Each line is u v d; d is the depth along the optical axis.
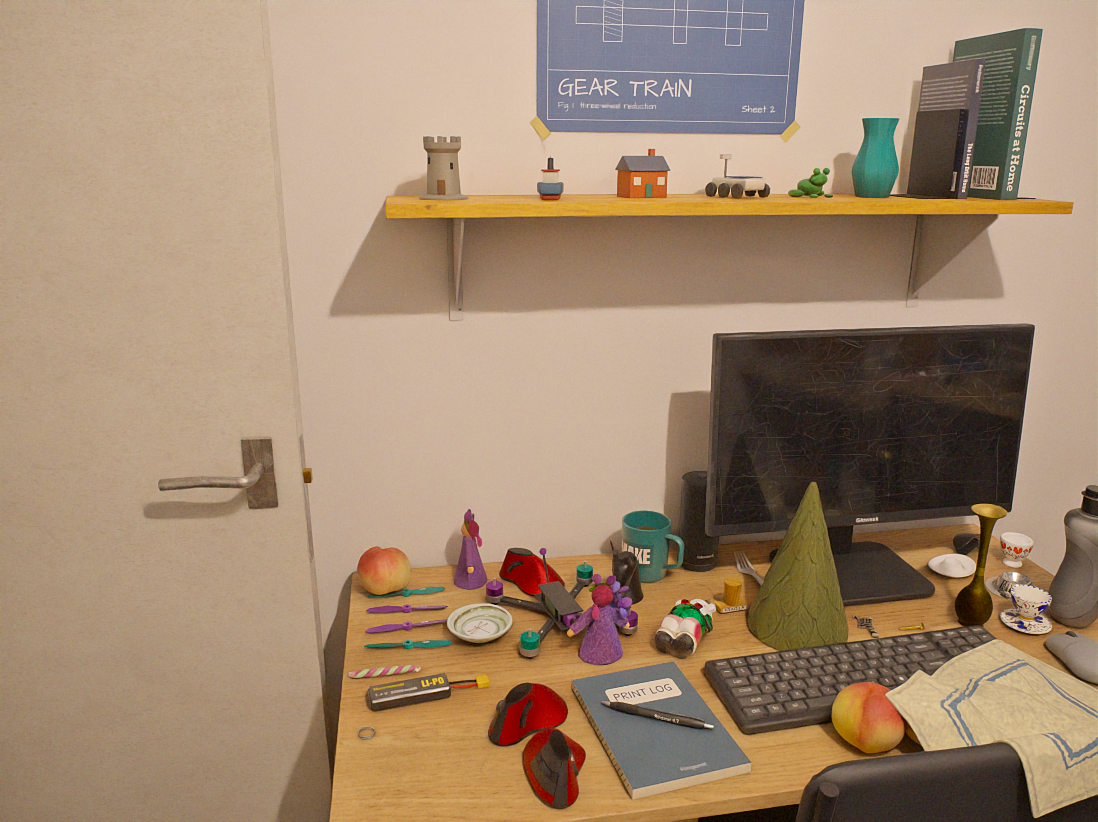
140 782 1.305
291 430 1.146
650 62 1.254
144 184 1.037
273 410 1.136
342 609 1.441
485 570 1.414
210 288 1.081
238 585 1.212
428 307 1.310
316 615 1.248
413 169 1.245
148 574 1.198
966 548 1.464
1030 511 1.631
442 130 1.235
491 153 1.257
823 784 0.822
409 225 1.268
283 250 1.085
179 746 1.289
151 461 1.147
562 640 1.211
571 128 1.264
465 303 1.318
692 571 1.412
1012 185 1.222
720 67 1.274
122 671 1.243
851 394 1.276
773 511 1.299
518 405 1.384
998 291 1.473
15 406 1.111
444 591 1.346
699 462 1.473
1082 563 1.207
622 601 1.149
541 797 0.905
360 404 1.338
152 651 1.236
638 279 1.355
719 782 0.935
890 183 1.233
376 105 1.210
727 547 1.498
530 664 1.154
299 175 1.220
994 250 1.448
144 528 1.176
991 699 1.009
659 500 1.482
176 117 1.016
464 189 1.266
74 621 1.213
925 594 1.320
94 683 1.246
